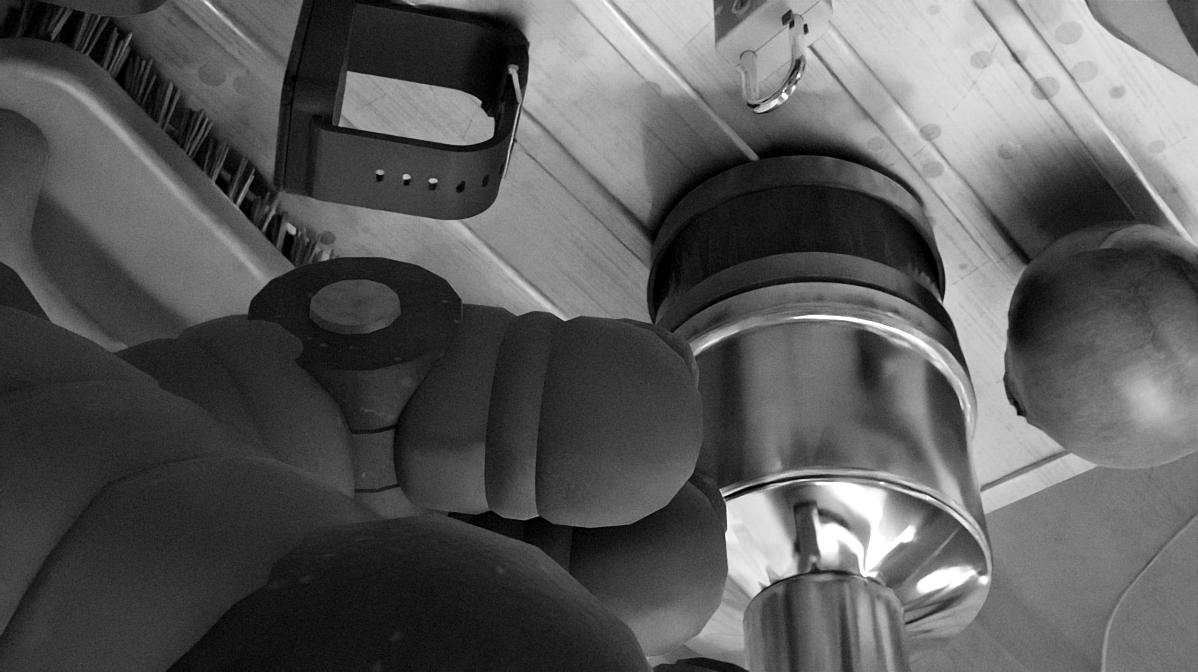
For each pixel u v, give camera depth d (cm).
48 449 5.2
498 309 9.4
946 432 44.3
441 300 9.3
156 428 5.6
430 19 47.1
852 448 42.1
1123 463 49.4
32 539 5.1
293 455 8.6
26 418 5.3
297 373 8.7
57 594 5.0
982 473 61.4
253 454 6.0
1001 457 60.8
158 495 5.2
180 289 49.6
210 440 5.8
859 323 45.4
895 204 49.9
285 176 44.5
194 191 47.4
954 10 47.3
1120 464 49.5
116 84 45.8
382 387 8.8
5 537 5.1
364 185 43.9
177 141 49.1
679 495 10.2
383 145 42.9
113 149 45.9
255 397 8.6
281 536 5.2
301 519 5.4
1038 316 48.7
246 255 48.8
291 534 5.2
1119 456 49.0
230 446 5.9
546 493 9.0
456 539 5.2
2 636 5.1
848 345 44.8
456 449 8.9
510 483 9.0
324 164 43.4
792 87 40.8
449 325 9.1
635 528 9.9
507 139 44.1
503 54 47.0
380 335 9.0
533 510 9.2
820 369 44.1
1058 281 48.6
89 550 5.0
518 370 8.9
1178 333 47.1
